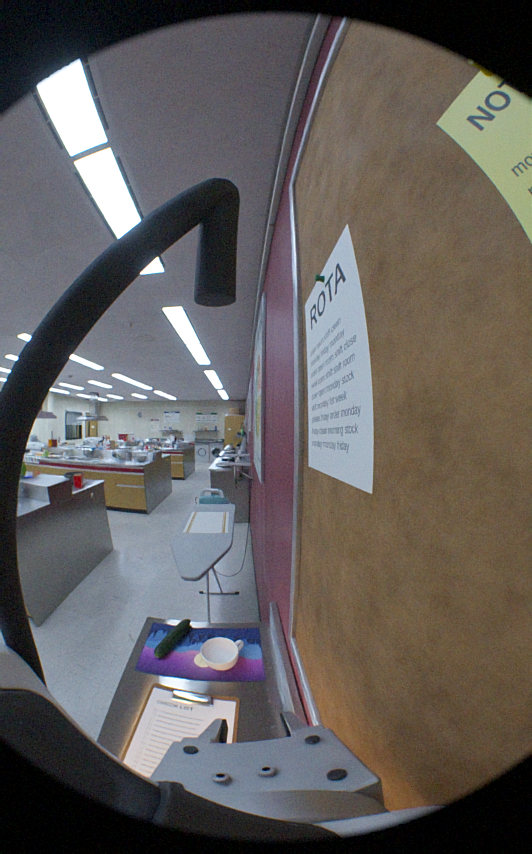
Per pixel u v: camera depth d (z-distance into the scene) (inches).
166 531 122.06
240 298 77.35
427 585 3.02
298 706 9.75
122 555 87.79
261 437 40.48
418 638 2.75
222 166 24.12
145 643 17.62
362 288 5.52
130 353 128.98
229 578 83.29
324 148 5.84
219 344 126.80
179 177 24.99
